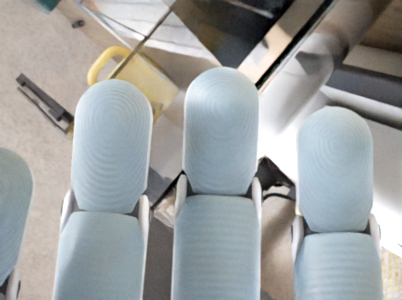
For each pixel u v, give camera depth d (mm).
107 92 120
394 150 293
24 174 108
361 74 284
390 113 298
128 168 121
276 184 1051
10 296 111
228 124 127
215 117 126
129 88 122
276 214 1057
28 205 109
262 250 1027
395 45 323
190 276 126
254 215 130
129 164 121
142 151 123
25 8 1229
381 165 296
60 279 121
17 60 1246
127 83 124
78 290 118
